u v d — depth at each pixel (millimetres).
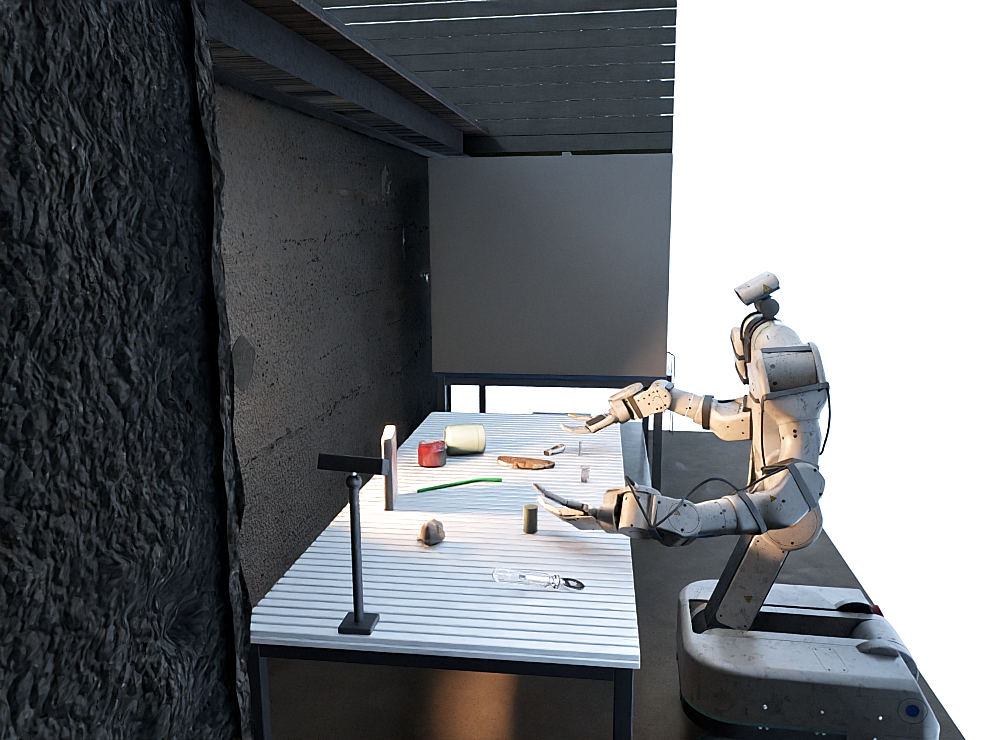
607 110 5309
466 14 5345
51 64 384
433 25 5391
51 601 392
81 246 409
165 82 477
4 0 352
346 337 3427
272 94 2492
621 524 1678
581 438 2691
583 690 2501
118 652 447
